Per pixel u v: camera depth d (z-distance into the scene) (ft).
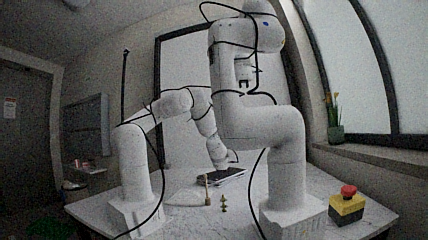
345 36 1.451
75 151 4.516
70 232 2.694
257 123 0.785
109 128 4.533
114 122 4.498
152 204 1.030
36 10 1.982
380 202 0.657
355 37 1.246
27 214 2.238
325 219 0.612
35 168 3.754
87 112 4.431
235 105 0.791
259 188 1.735
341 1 1.224
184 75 3.510
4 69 2.242
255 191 1.664
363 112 1.386
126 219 0.825
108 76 4.794
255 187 1.792
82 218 0.916
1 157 1.969
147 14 4.471
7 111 2.584
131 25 4.818
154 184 2.220
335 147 1.607
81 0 2.602
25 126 3.583
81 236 0.972
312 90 2.460
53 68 5.312
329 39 1.891
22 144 3.285
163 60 3.700
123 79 2.325
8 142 2.505
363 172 1.022
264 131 0.782
